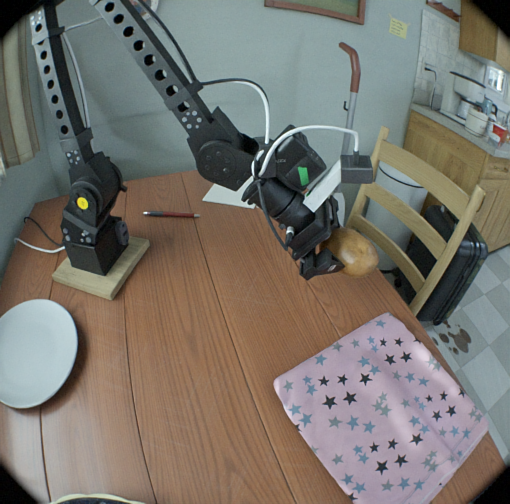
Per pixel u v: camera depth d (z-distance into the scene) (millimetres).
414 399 350
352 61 850
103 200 424
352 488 258
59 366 360
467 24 1033
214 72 1076
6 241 633
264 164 366
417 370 389
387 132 790
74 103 353
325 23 1031
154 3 778
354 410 349
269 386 387
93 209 421
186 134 1220
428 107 1432
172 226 652
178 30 905
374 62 1217
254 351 431
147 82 1012
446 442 287
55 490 215
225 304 496
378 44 1149
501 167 1131
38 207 708
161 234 629
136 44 306
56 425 295
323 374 386
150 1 769
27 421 283
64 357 373
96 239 467
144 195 752
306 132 1393
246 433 332
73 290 492
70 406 324
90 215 429
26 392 311
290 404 358
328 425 334
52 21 248
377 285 542
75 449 276
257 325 467
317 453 304
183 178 826
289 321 475
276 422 346
